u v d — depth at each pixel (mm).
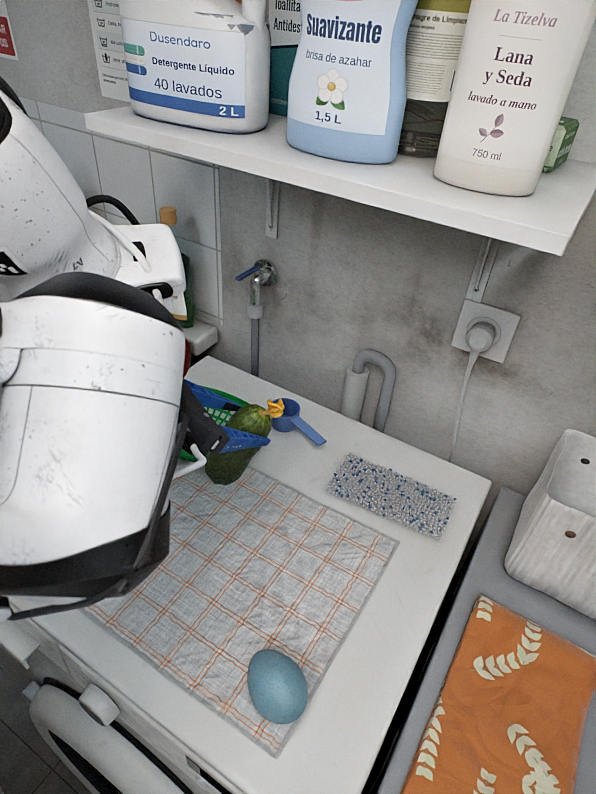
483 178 472
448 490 817
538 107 430
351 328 912
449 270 762
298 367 1031
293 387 1068
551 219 439
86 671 602
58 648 636
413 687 729
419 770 518
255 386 988
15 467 254
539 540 641
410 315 836
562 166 579
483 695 577
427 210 461
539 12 393
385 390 892
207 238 979
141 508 271
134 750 676
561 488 751
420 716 562
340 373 980
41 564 229
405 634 632
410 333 853
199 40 534
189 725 540
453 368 844
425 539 742
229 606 643
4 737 1238
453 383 859
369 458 860
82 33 888
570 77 421
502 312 744
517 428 839
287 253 901
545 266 689
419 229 754
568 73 417
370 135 510
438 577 696
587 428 776
